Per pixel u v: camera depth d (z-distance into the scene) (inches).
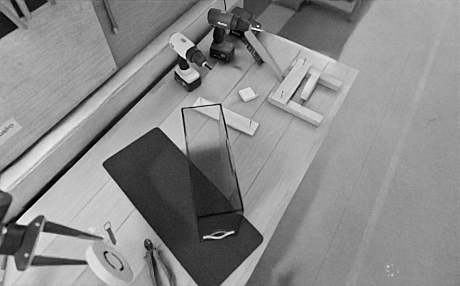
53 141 35.98
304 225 72.25
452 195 78.52
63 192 37.17
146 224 35.67
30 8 27.17
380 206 75.84
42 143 35.76
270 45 53.22
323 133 43.91
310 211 74.17
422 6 122.04
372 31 111.98
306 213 73.84
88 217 35.74
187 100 45.76
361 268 67.82
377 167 81.70
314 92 47.98
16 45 27.70
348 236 71.44
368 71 100.83
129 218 35.94
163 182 38.38
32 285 31.71
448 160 84.10
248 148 41.90
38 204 36.23
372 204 76.01
